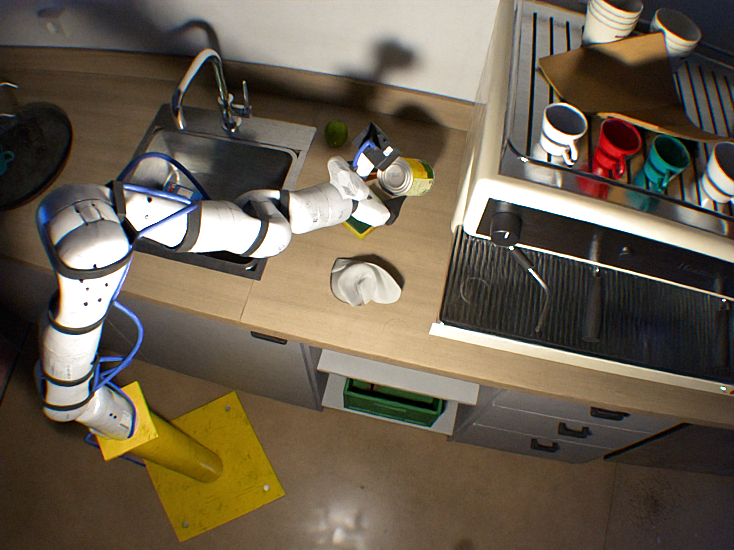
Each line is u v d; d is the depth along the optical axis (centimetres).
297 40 120.4
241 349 136.9
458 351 106.3
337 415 190.9
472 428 154.4
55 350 64.8
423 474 181.8
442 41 111.5
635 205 67.3
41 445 179.4
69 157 126.7
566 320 100.8
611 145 65.0
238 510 173.0
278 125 131.2
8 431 180.6
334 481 180.1
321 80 128.2
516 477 181.4
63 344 63.6
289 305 109.9
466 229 77.9
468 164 92.2
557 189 68.2
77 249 50.6
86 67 139.4
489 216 72.8
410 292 111.9
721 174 63.3
